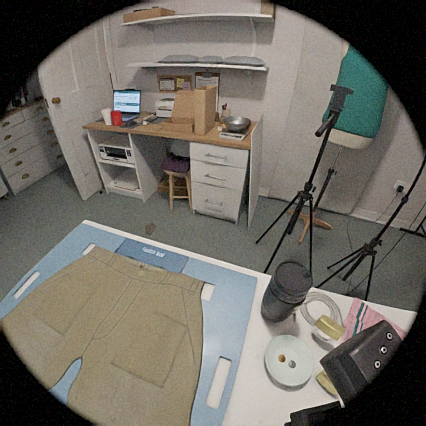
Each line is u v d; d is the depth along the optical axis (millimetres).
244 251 1599
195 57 1449
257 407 347
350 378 131
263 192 2170
